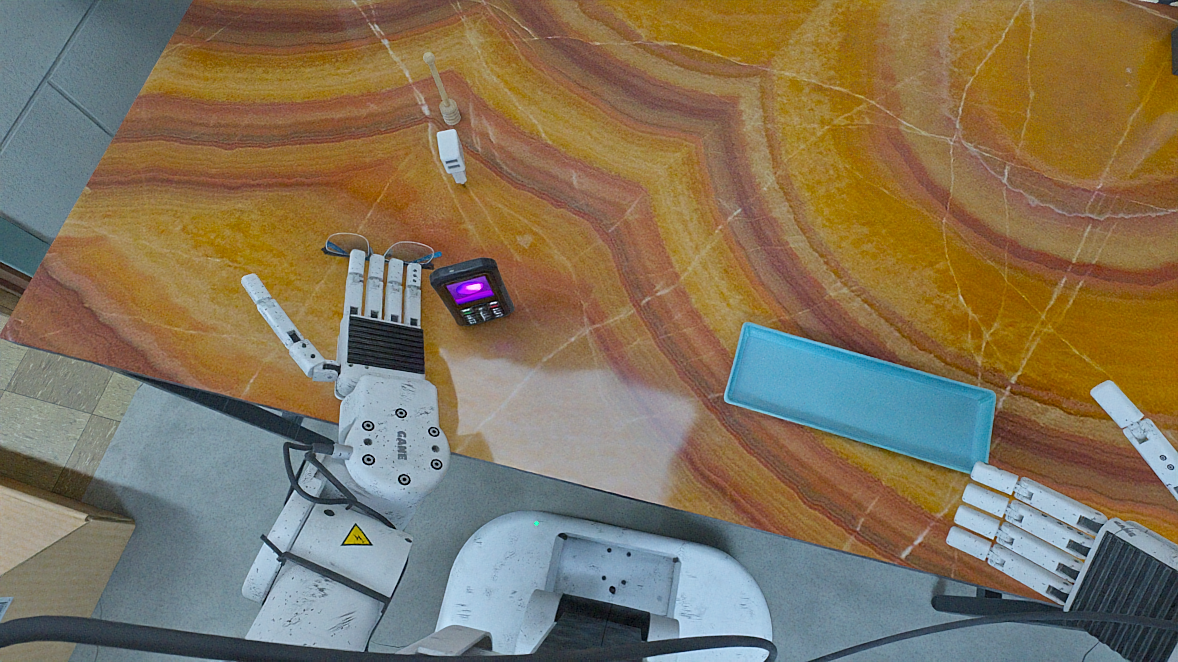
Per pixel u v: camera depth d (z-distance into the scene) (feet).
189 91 2.834
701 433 2.302
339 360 2.073
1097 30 2.834
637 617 2.805
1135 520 2.176
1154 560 1.408
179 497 4.917
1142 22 2.843
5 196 3.655
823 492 2.227
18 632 0.376
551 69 2.830
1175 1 2.850
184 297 2.516
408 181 2.662
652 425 2.315
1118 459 2.241
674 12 2.917
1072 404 2.306
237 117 2.784
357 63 2.863
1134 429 1.453
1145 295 2.433
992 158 2.638
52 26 3.691
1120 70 2.763
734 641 0.790
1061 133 2.669
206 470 4.979
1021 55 2.800
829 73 2.791
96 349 2.454
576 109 2.759
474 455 2.294
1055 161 2.627
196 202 2.652
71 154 3.970
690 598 3.458
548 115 2.752
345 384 2.007
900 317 2.426
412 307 2.338
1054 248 2.503
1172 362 2.348
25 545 4.813
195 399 3.396
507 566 3.530
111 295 2.525
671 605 3.704
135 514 4.883
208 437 5.061
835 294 2.461
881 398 2.312
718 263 2.513
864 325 2.419
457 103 2.782
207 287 2.527
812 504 2.215
